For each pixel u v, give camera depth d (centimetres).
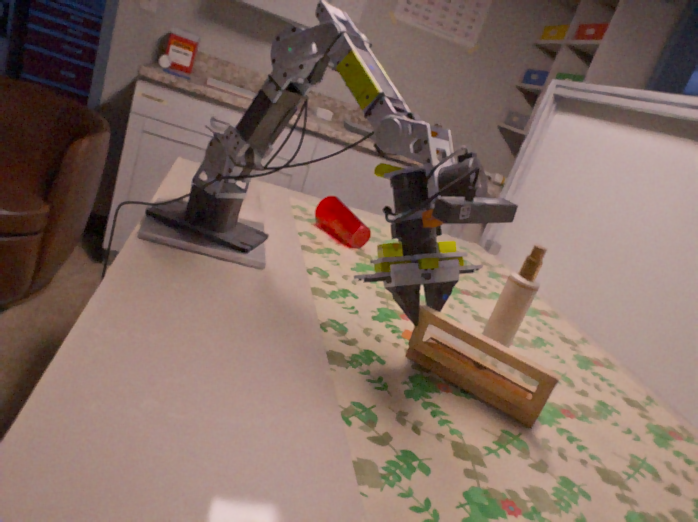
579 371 103.5
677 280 108.4
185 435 52.7
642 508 67.5
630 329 116.4
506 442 71.0
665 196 116.5
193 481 47.8
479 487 60.4
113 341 62.8
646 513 66.8
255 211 129.7
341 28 79.9
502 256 171.7
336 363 75.2
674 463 81.5
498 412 77.8
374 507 52.1
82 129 208.6
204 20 246.9
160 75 210.3
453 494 57.8
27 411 48.9
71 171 178.3
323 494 51.6
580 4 241.7
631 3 215.6
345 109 270.1
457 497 57.6
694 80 769.9
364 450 59.6
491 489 60.8
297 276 100.3
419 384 77.6
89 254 250.6
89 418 50.6
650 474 76.0
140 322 68.4
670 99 116.7
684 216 110.6
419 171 76.8
